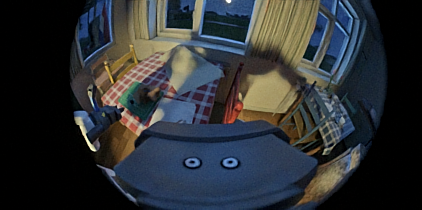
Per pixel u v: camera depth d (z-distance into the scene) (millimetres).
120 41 816
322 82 1052
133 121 294
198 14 937
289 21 689
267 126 59
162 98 470
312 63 1129
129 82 474
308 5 516
